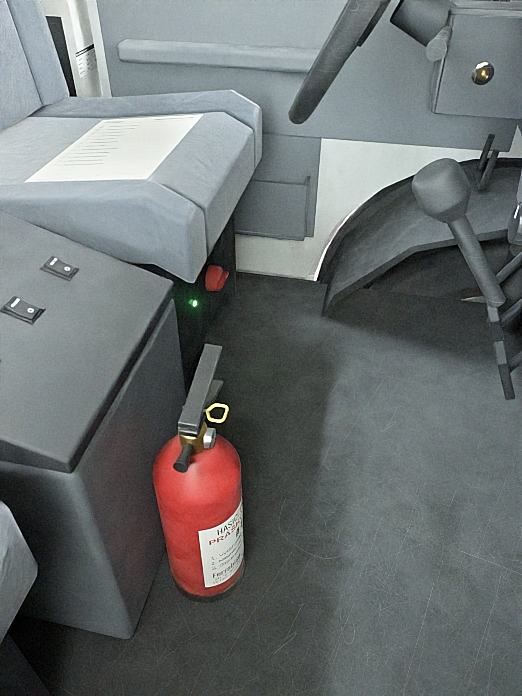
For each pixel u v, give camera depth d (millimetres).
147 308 665
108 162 897
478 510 914
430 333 1267
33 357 562
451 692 711
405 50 1191
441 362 1192
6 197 786
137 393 640
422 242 1147
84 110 1128
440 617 782
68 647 752
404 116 1276
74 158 932
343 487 948
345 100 1281
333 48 619
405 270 1367
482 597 804
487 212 1153
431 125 1276
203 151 914
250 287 1408
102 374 575
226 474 651
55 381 550
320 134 1343
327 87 671
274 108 1327
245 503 924
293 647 752
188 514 652
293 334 1264
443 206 488
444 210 491
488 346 1232
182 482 636
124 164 881
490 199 1191
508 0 969
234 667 733
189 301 1002
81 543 592
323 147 1382
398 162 1366
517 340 1248
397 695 708
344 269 1324
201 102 1073
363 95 1266
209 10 1222
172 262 786
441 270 1328
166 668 732
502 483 955
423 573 831
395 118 1283
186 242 761
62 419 523
